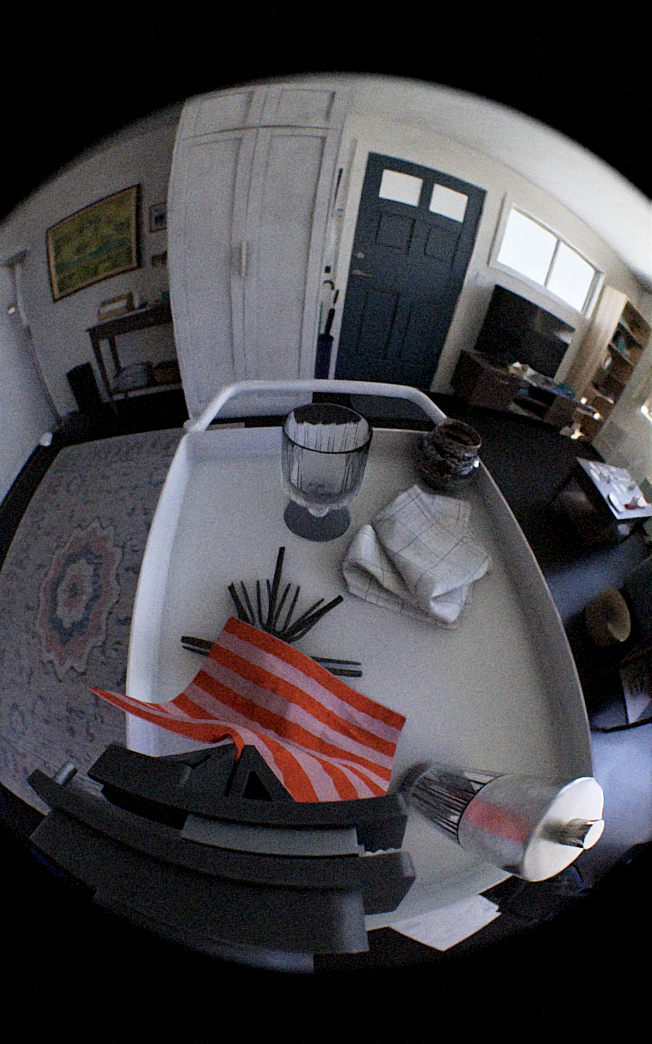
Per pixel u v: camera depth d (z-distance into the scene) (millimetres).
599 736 693
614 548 1508
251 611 237
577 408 2205
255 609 251
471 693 218
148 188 548
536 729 189
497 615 271
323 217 792
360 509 339
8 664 565
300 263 1001
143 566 217
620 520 1152
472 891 59
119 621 891
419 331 1913
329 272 1452
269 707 173
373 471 383
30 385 1207
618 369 1868
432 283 1555
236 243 840
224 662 202
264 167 495
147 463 1432
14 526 1004
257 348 1367
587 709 804
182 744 164
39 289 731
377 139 516
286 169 528
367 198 980
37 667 638
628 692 683
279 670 196
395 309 1755
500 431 2165
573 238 870
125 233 781
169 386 1957
